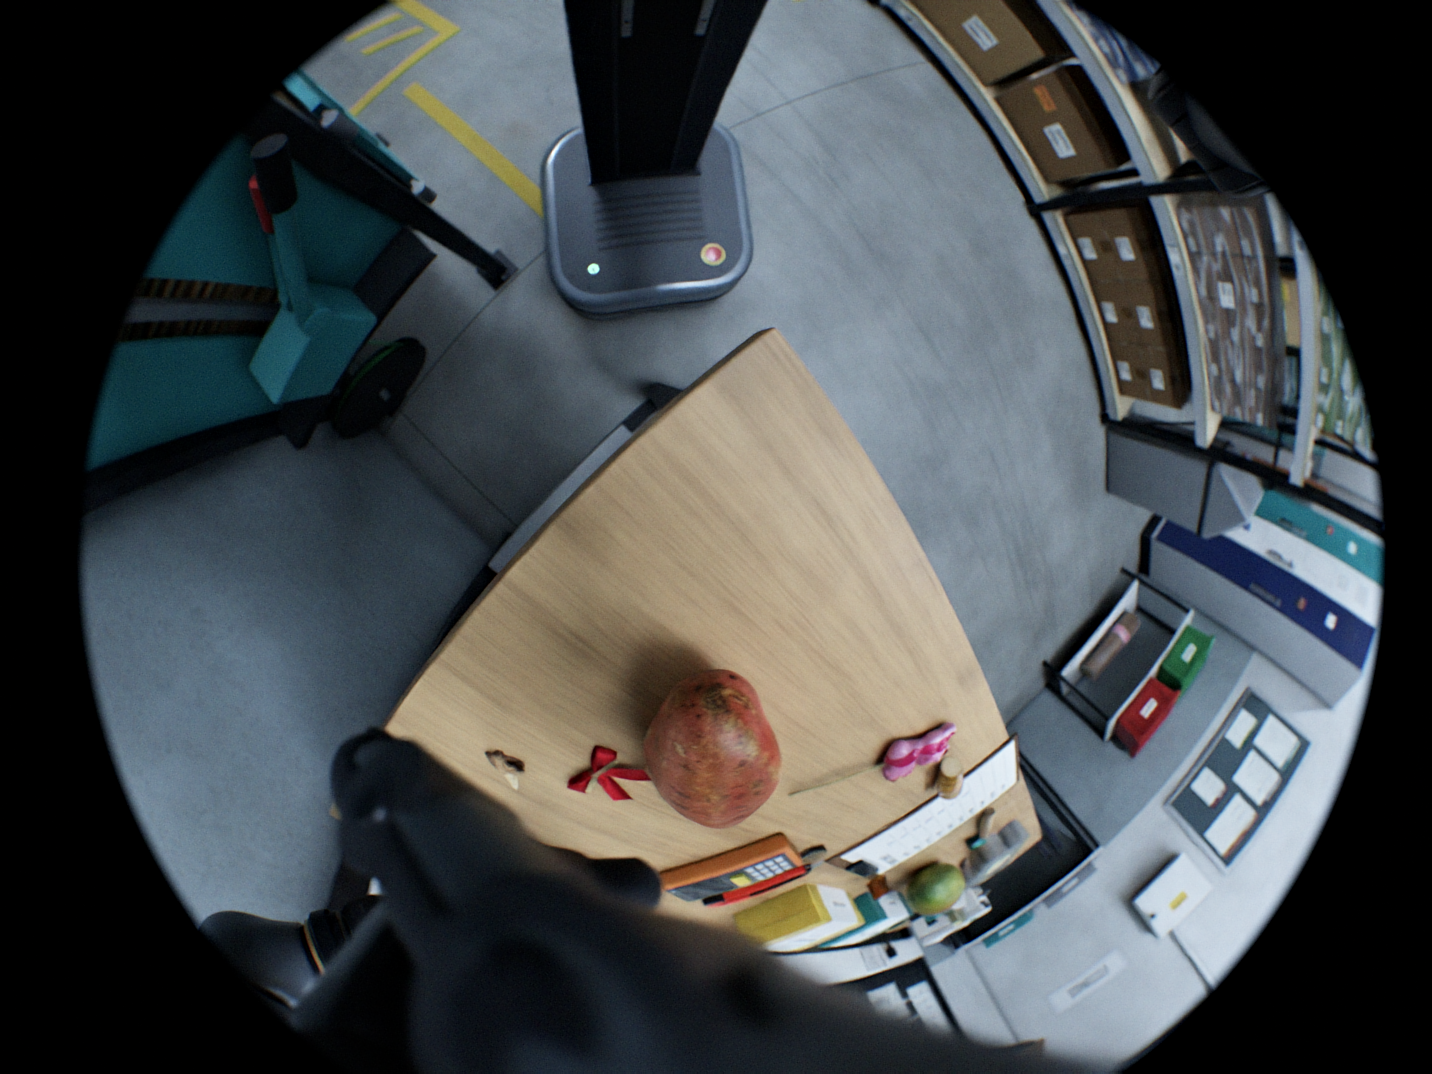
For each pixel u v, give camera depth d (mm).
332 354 359
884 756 385
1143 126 315
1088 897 1116
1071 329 1188
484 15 330
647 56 240
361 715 426
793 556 259
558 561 226
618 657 261
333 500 602
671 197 623
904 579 288
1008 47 393
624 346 958
